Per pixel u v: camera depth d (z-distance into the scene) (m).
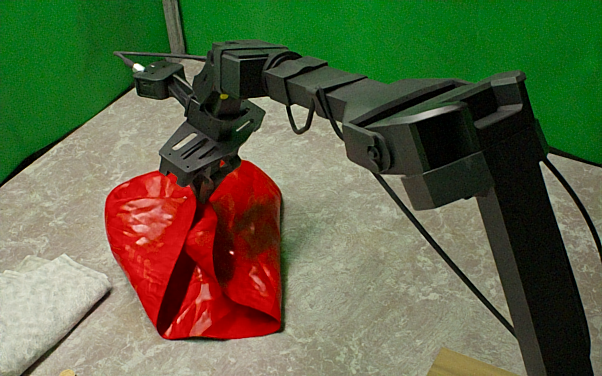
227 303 0.819
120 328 0.811
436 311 0.811
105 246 0.924
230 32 1.258
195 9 1.261
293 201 0.980
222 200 0.882
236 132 0.787
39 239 0.940
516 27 0.977
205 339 0.794
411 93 0.491
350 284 0.852
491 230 0.423
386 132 0.438
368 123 0.475
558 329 0.432
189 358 0.773
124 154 1.089
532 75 1.006
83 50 1.115
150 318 0.792
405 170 0.427
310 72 0.593
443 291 0.835
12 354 0.741
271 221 0.895
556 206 0.944
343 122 0.471
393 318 0.806
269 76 0.605
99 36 1.144
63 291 0.826
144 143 1.110
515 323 0.437
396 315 0.809
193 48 1.323
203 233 0.813
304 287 0.852
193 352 0.779
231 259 0.835
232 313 0.816
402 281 0.851
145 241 0.830
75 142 1.123
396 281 0.852
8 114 1.036
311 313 0.818
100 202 0.998
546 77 0.994
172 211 0.849
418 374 0.742
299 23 1.151
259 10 1.191
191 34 1.304
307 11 1.133
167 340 0.794
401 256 0.885
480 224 0.924
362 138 0.453
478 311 0.807
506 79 0.423
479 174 0.401
